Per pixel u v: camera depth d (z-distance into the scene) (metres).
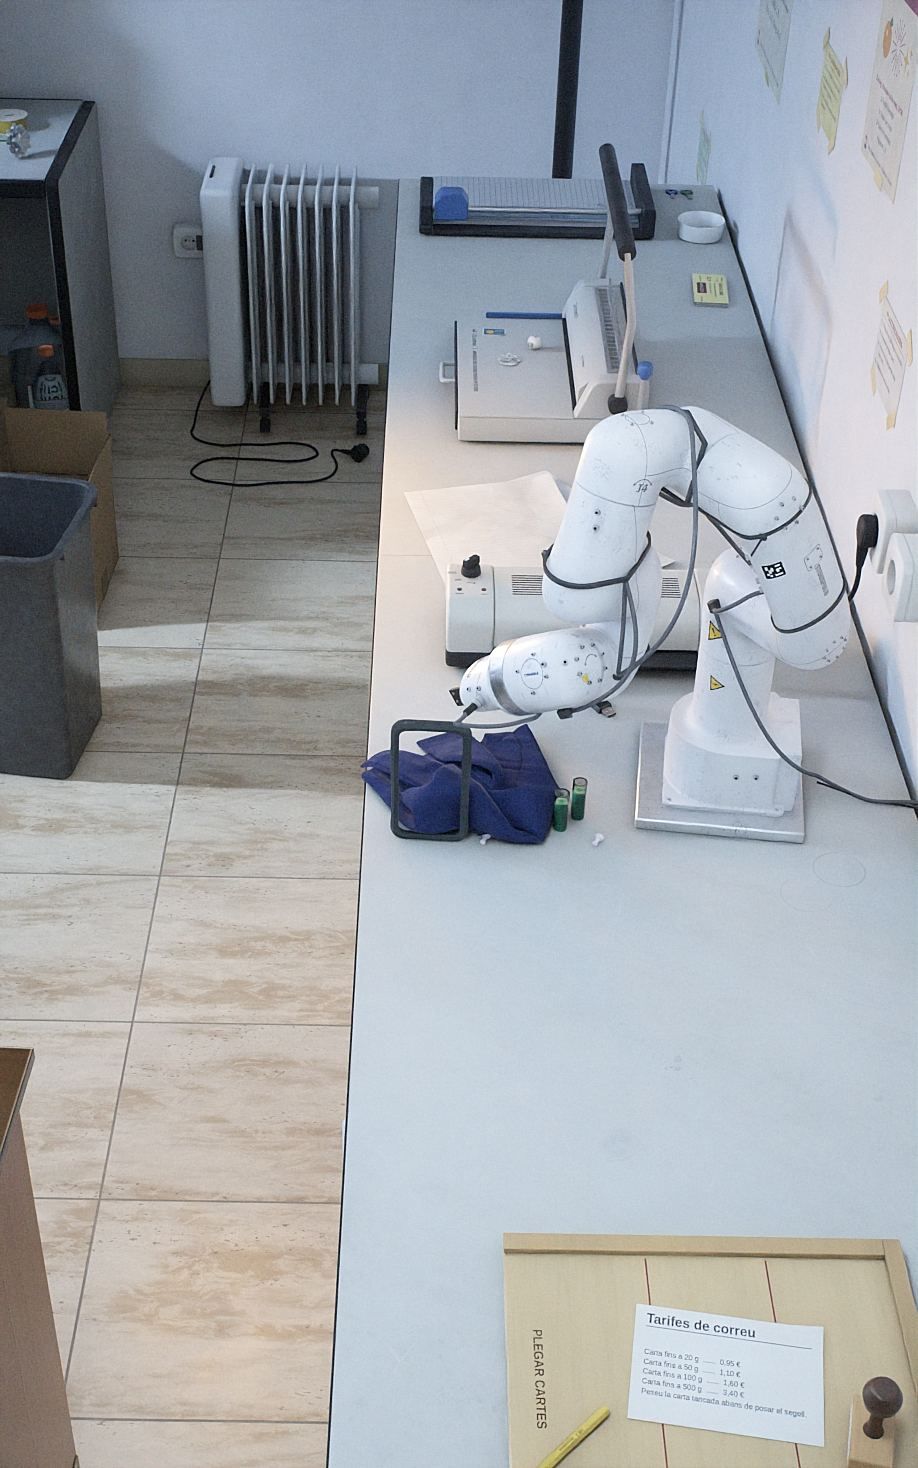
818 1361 1.463
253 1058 2.951
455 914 1.890
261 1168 2.773
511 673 1.819
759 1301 1.509
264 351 4.793
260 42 4.331
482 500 2.568
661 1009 1.787
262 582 4.086
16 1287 1.941
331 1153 2.798
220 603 4.015
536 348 2.842
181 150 4.483
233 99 4.410
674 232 3.370
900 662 2.151
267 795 3.486
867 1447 1.383
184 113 4.430
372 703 2.181
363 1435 1.416
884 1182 1.622
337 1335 1.487
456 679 2.224
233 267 4.381
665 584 2.238
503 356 2.817
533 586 2.228
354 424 4.695
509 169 4.506
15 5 4.285
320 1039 2.986
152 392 4.816
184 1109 2.863
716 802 2.005
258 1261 2.638
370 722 2.151
